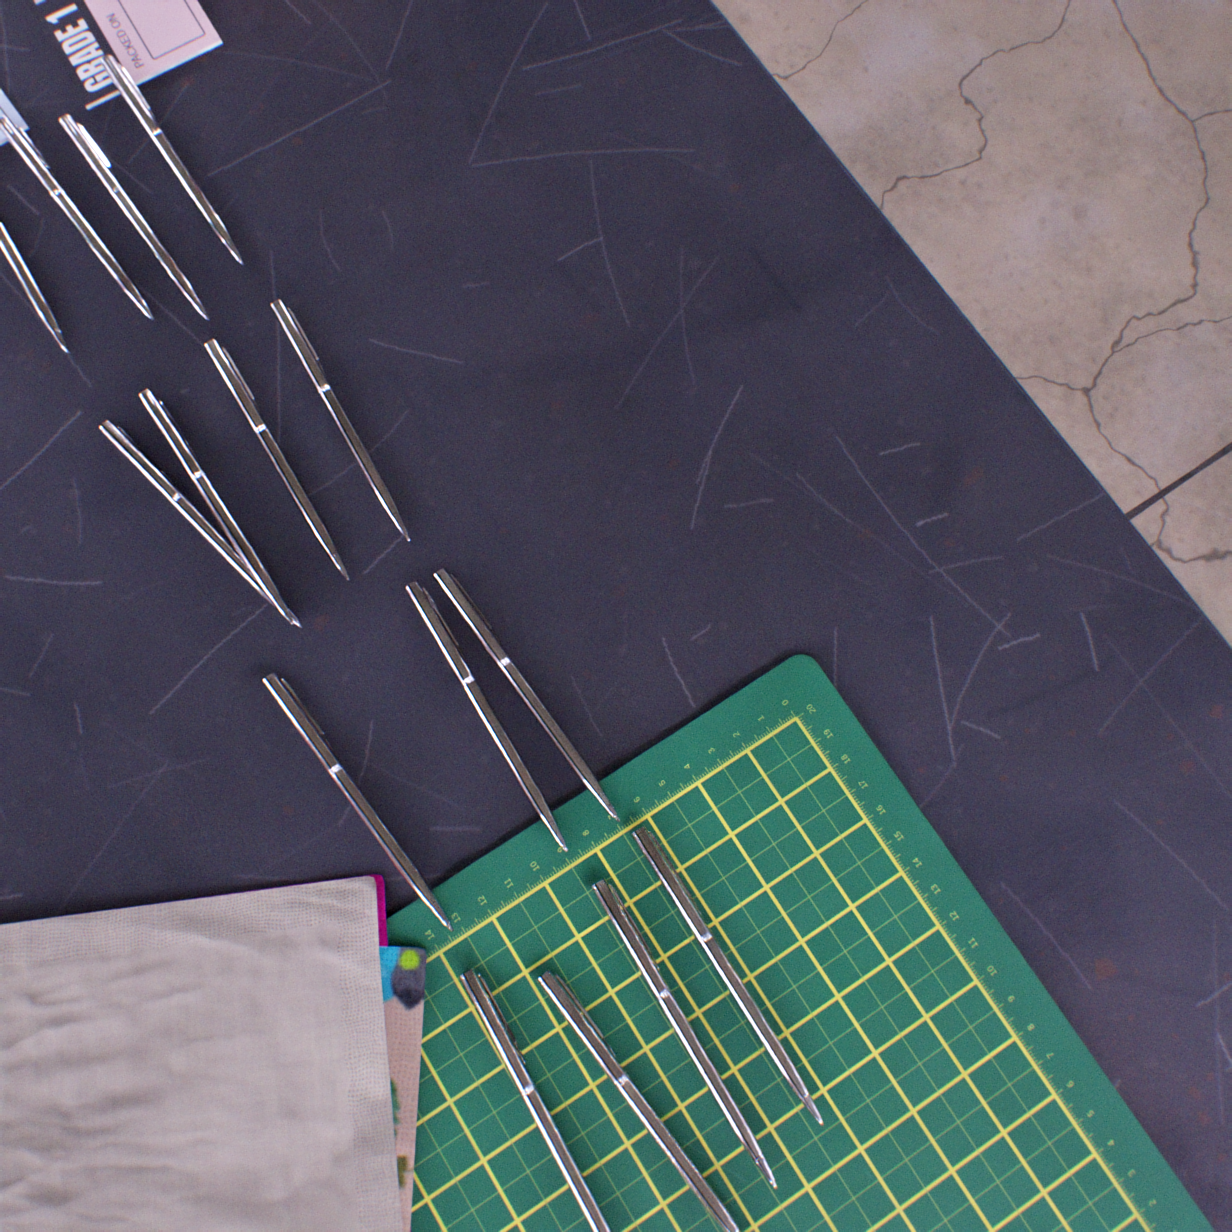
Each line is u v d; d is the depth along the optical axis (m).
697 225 0.515
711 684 0.463
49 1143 0.415
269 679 0.457
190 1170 0.413
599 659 0.466
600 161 0.523
